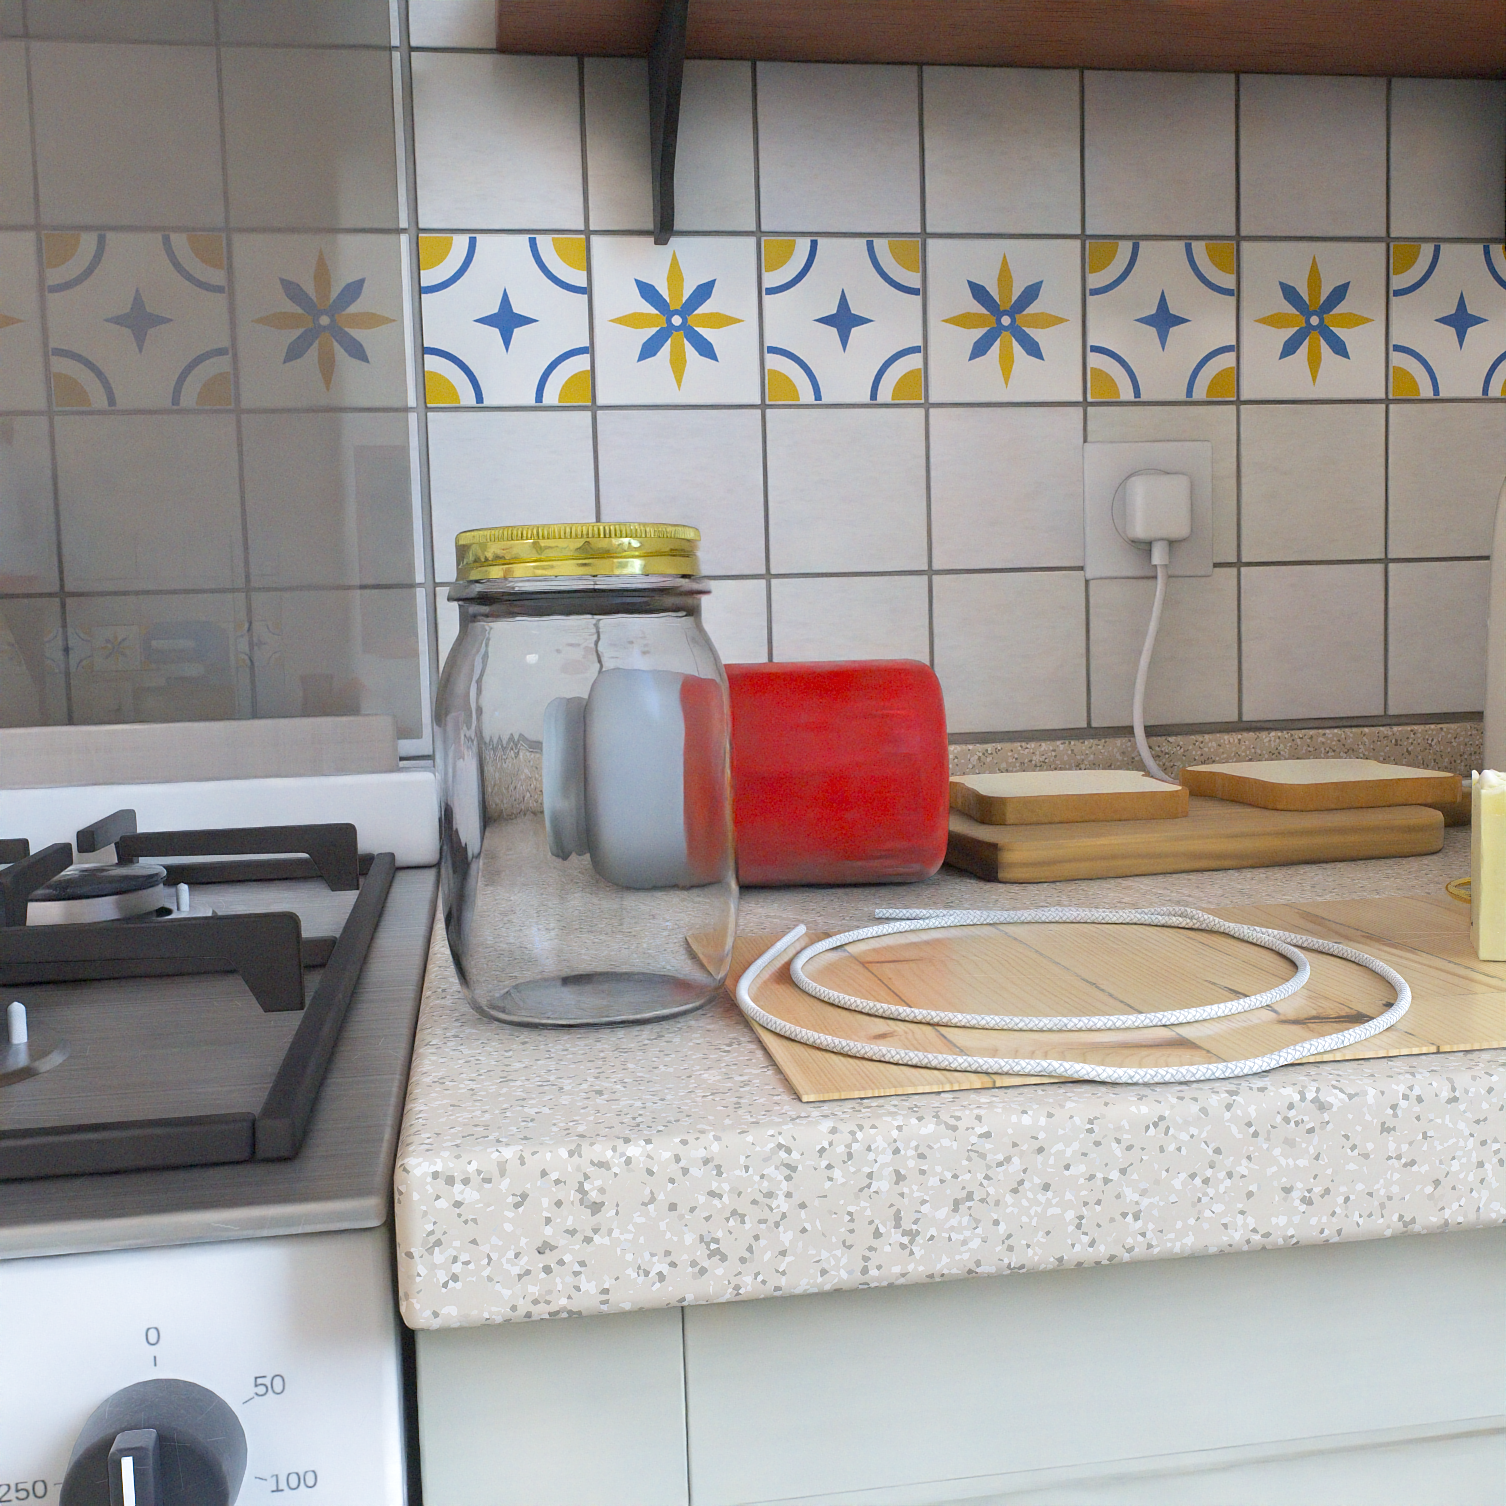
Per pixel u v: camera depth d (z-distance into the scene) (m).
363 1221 0.376
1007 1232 0.381
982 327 0.989
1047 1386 0.429
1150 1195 0.386
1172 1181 0.387
